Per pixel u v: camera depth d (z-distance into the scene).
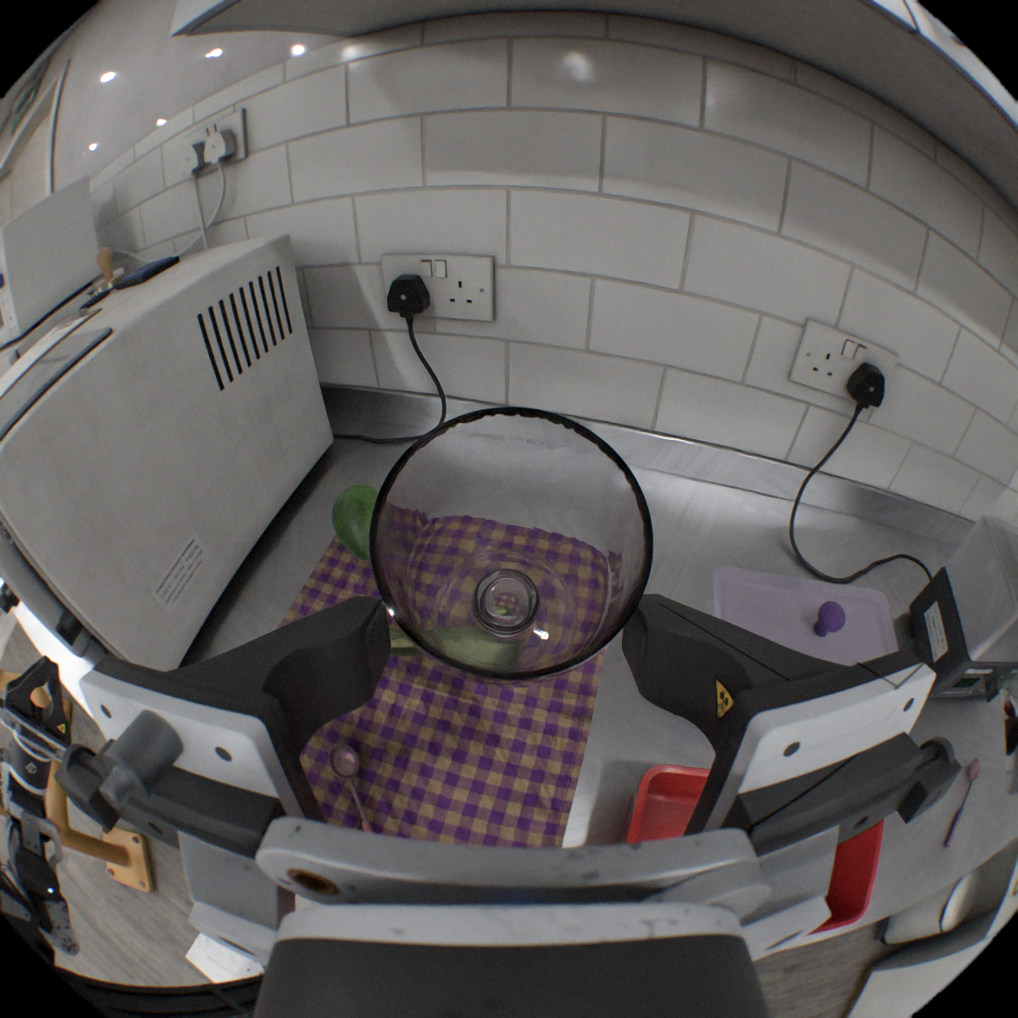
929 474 0.474
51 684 0.216
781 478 0.575
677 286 0.451
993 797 0.192
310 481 0.614
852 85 0.183
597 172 0.382
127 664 0.056
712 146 0.321
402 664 0.430
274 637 0.094
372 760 0.358
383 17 0.232
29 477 0.189
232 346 0.400
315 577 0.499
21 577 0.253
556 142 0.367
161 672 0.057
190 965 0.460
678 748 0.366
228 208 0.481
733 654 0.086
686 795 0.324
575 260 0.464
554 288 0.496
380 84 0.336
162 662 0.360
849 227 0.319
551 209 0.427
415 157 0.408
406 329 0.584
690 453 0.596
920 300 0.329
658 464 0.625
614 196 0.398
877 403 0.420
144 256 0.556
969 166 0.147
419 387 0.649
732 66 0.237
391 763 0.358
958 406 0.384
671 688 0.101
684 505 0.586
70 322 0.330
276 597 0.478
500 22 0.260
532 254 0.472
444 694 0.409
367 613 0.112
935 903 0.313
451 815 0.326
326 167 0.427
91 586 0.266
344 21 0.219
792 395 0.492
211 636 0.434
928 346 0.360
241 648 0.087
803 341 0.432
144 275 0.376
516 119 0.355
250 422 0.461
